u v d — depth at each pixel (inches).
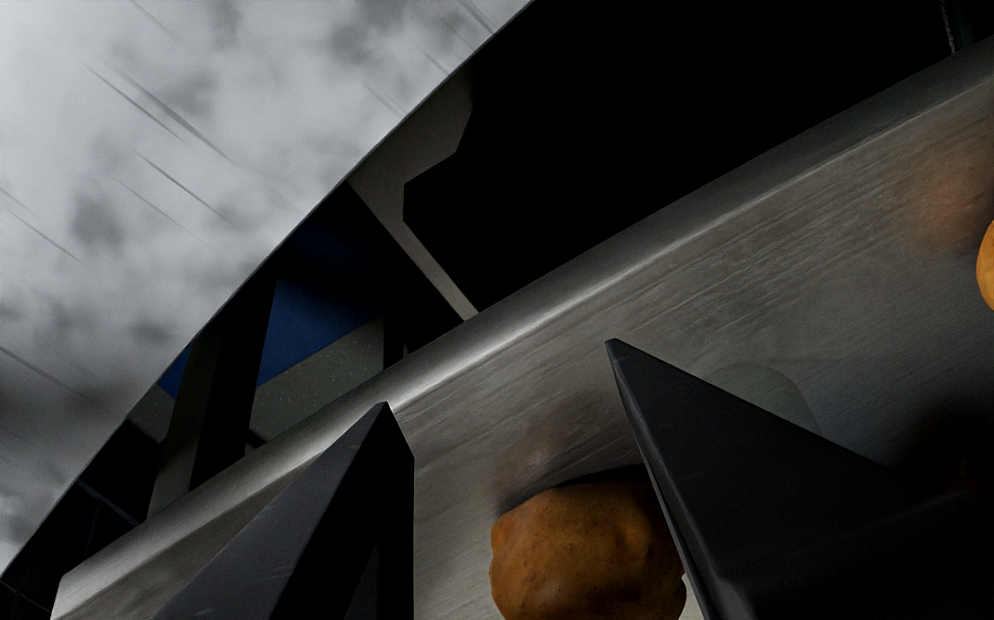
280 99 12.03
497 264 33.16
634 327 14.19
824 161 13.57
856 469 3.21
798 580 2.34
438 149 37.21
